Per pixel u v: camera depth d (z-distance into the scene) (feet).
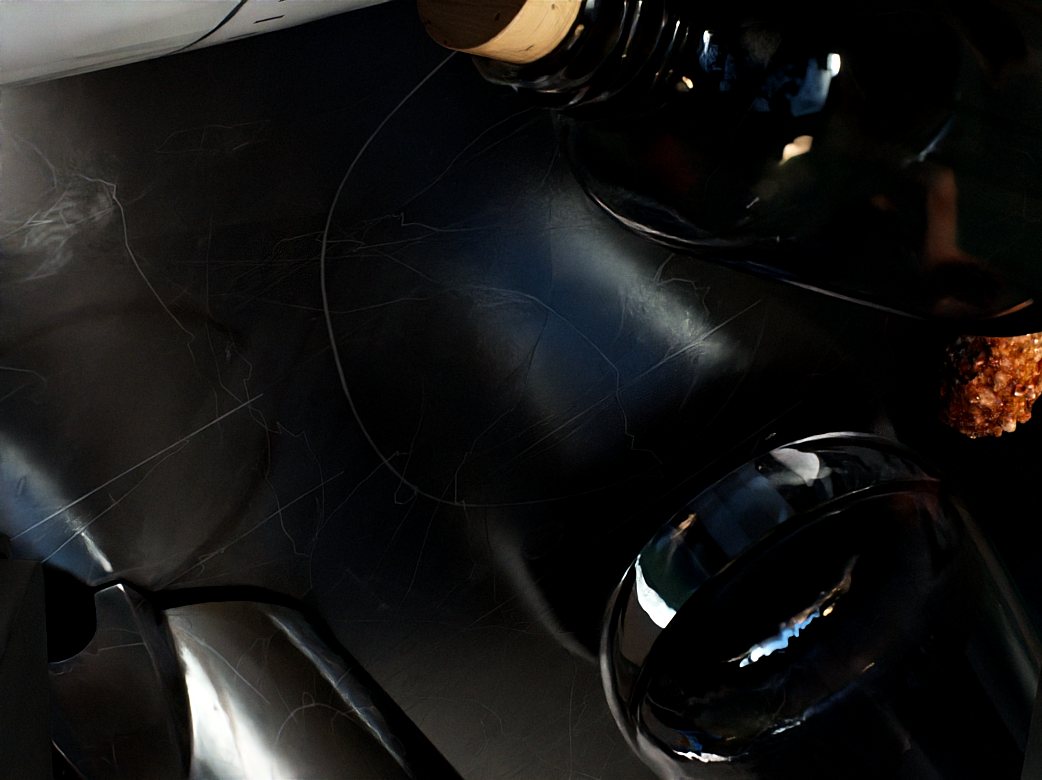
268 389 1.044
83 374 0.983
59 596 1.066
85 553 1.056
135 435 1.022
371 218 1.005
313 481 1.100
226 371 1.023
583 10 0.851
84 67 0.582
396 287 1.040
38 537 1.034
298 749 1.052
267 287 1.002
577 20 0.850
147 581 1.089
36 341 0.957
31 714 0.490
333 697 1.092
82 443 1.009
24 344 0.955
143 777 1.031
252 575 1.123
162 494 1.055
